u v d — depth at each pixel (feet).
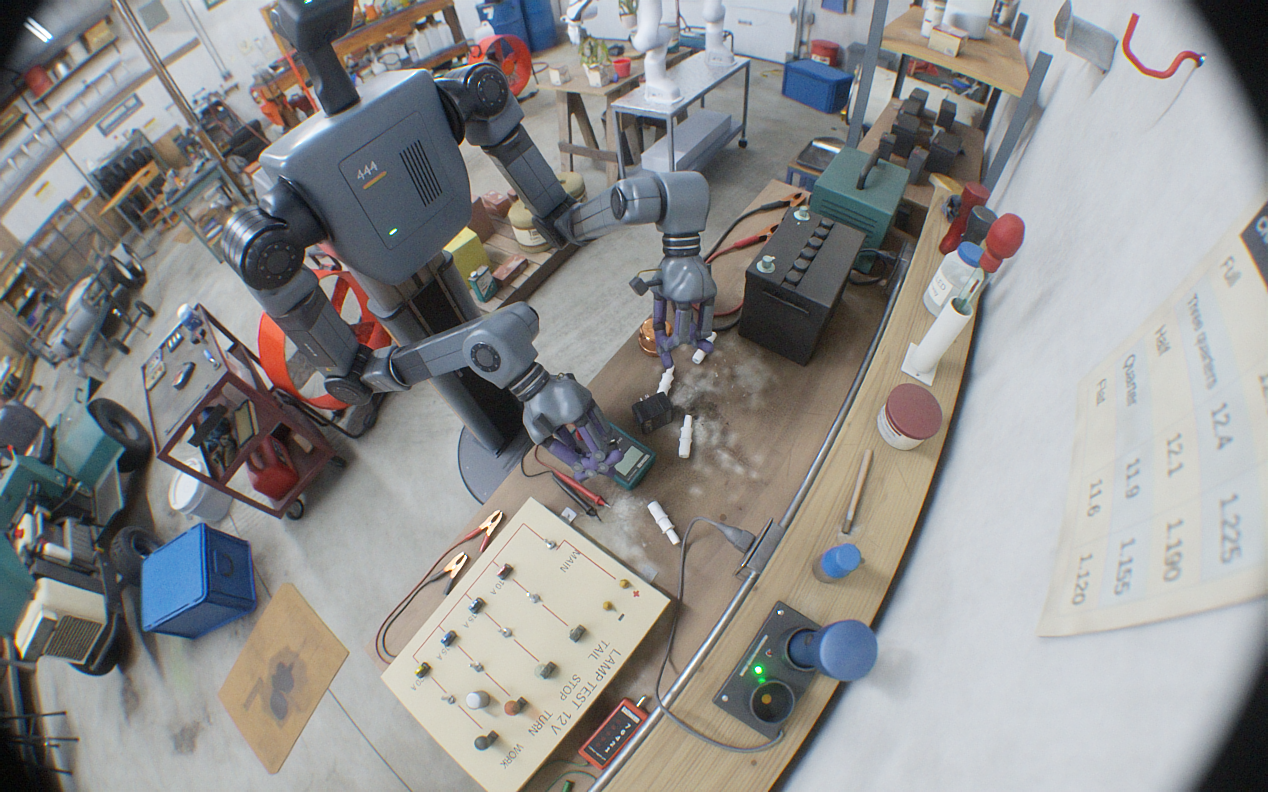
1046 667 0.582
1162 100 0.630
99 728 3.740
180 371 4.068
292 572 5.436
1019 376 1.461
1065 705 0.468
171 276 11.518
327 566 5.458
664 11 13.767
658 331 2.423
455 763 4.020
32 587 2.697
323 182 1.656
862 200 2.777
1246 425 0.296
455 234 2.472
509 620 2.102
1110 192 0.992
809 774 1.234
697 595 2.229
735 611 1.903
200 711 4.216
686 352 3.055
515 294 7.317
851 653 1.001
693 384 2.915
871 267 3.144
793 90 11.029
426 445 6.341
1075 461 0.826
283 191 1.564
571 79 7.554
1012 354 1.627
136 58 11.021
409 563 5.407
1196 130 0.475
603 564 2.214
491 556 2.293
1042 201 1.781
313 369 5.670
